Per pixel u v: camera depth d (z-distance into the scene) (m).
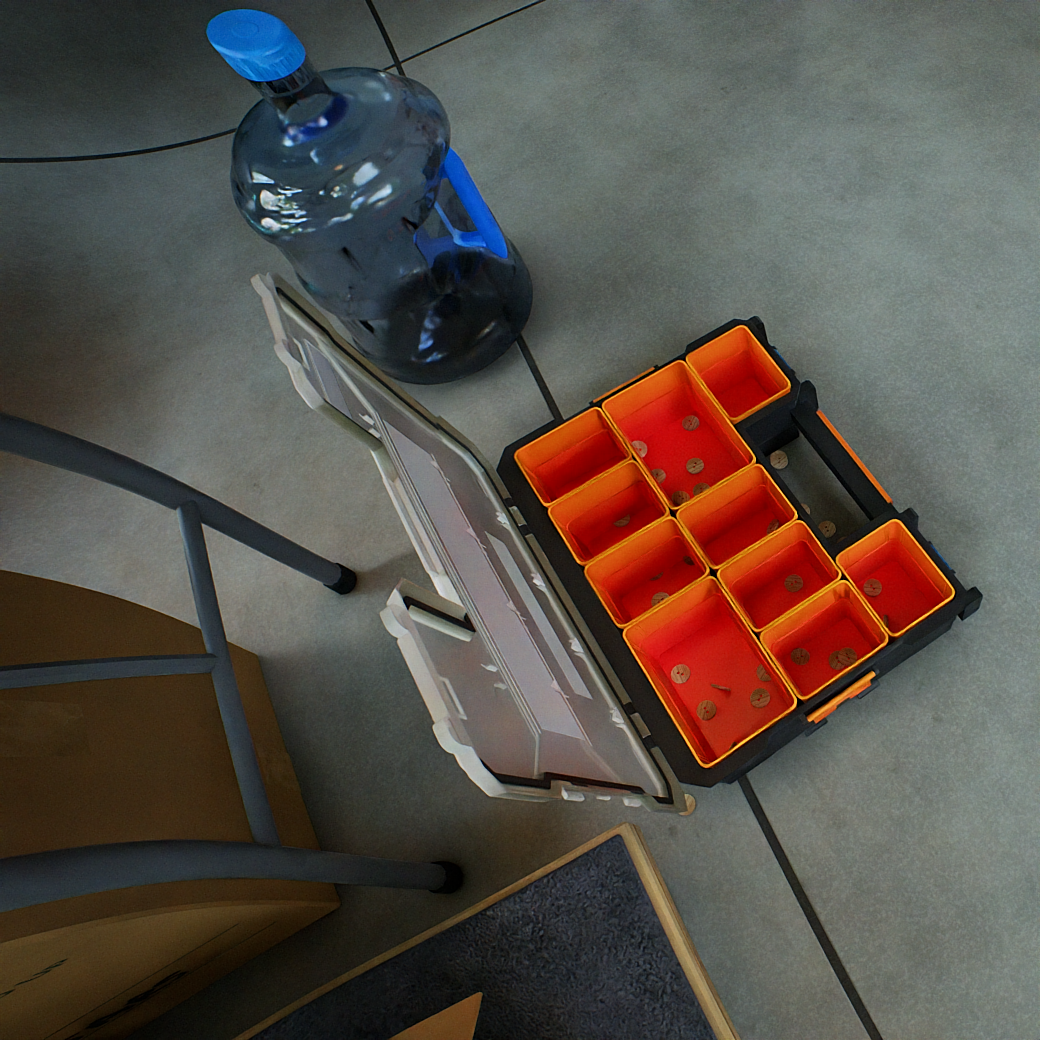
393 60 1.291
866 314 1.043
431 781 0.825
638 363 1.021
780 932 0.765
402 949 0.638
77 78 1.261
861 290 1.058
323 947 0.759
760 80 1.220
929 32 1.256
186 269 1.118
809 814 0.806
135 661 0.563
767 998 0.743
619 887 0.654
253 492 0.964
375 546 0.931
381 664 0.875
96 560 0.933
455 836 0.804
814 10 1.286
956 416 0.981
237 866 0.515
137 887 0.571
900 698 0.848
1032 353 1.014
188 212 1.163
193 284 1.106
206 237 1.142
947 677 0.856
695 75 1.229
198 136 1.227
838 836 0.797
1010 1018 0.731
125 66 1.279
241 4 1.351
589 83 1.232
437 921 0.771
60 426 1.011
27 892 0.423
